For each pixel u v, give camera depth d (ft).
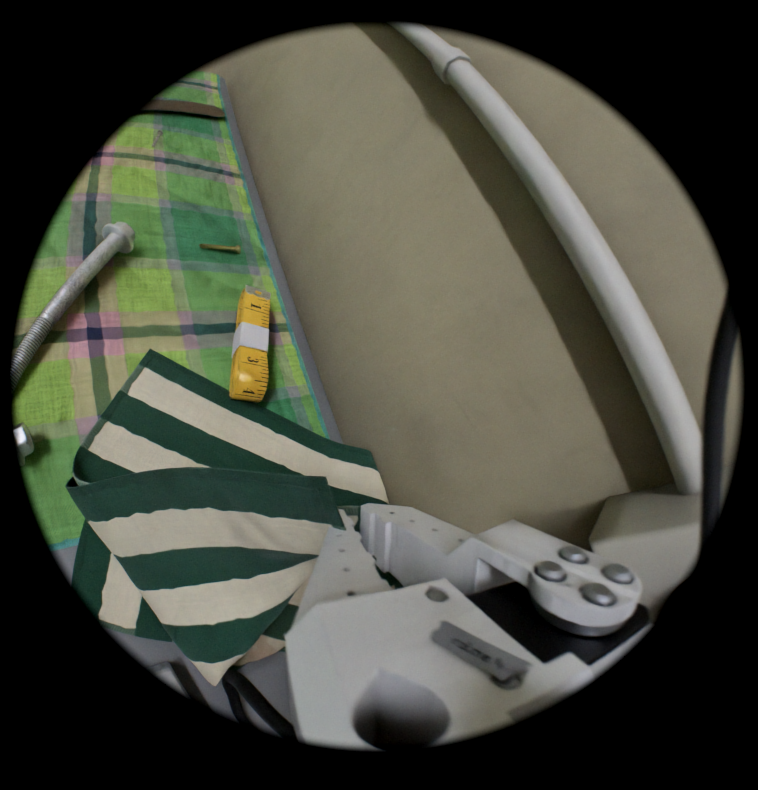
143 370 0.652
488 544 0.229
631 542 0.337
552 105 0.441
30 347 0.489
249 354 0.749
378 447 0.862
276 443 0.782
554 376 0.520
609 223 0.426
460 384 0.653
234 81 1.249
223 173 1.012
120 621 0.458
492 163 0.536
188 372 0.713
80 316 0.605
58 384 0.539
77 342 0.586
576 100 0.412
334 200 0.854
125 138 0.807
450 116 0.575
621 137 0.383
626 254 0.418
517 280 0.542
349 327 0.881
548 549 0.220
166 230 0.808
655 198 0.374
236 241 0.945
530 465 0.569
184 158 0.933
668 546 0.305
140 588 0.463
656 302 0.401
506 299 0.561
